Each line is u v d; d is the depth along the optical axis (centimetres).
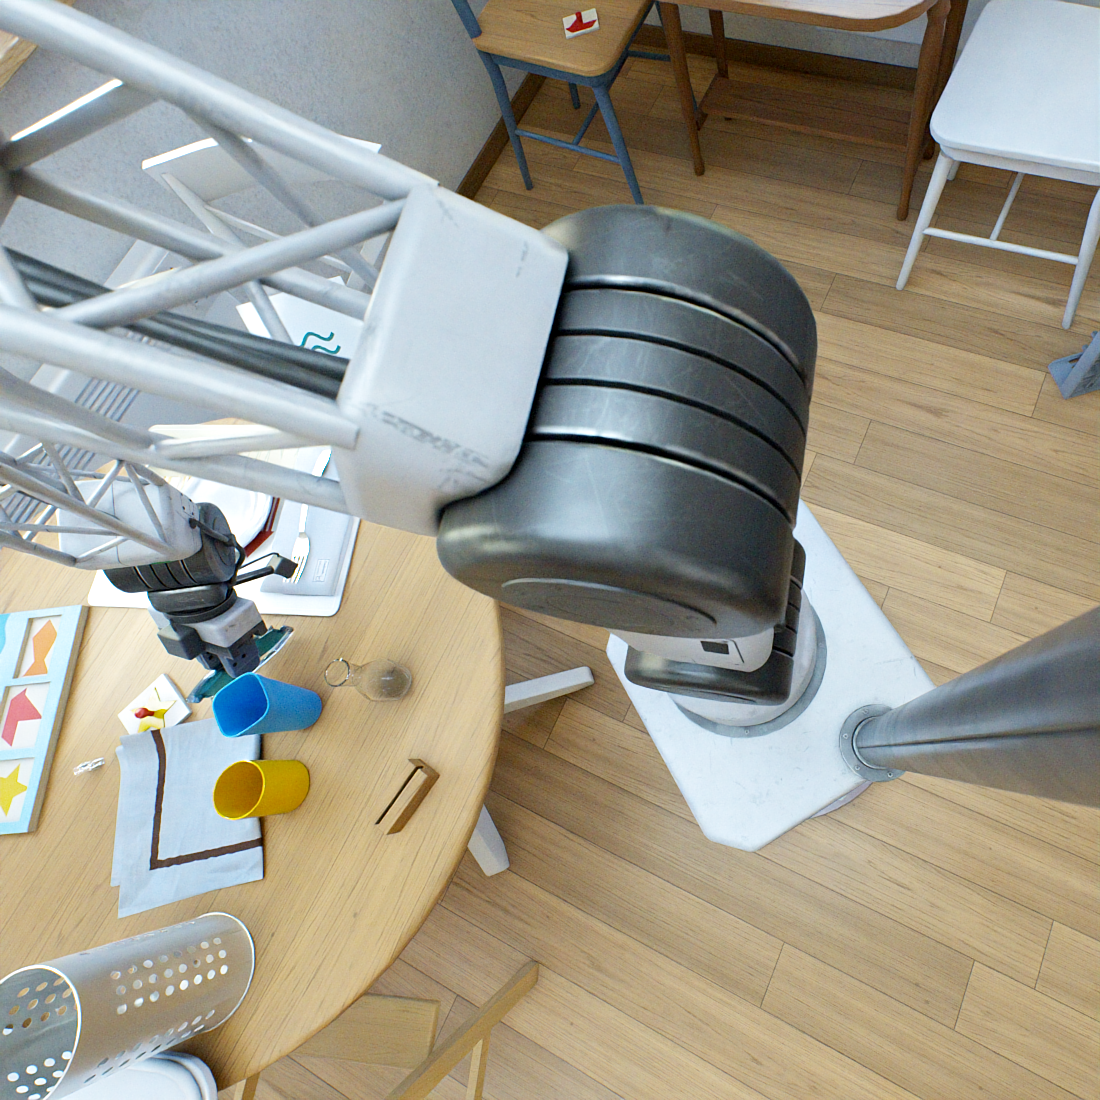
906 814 135.5
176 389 16.2
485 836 139.1
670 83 206.8
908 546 152.1
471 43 186.0
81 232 123.0
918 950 128.0
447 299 19.1
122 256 129.6
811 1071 124.8
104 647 89.0
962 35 166.3
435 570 85.1
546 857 143.5
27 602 92.9
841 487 158.7
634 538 18.8
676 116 202.4
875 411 163.3
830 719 76.6
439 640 82.1
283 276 25.1
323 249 18.5
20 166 21.6
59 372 121.3
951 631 145.0
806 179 187.8
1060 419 155.7
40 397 19.5
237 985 71.7
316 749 80.2
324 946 73.2
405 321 18.5
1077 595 143.3
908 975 127.1
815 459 161.9
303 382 20.6
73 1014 66.4
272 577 87.2
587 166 201.7
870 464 159.4
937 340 166.6
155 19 122.6
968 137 127.9
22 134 20.6
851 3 104.0
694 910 136.1
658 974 133.5
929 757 31.2
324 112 155.3
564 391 20.1
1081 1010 121.5
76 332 15.4
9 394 18.9
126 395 131.8
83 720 86.1
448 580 84.4
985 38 134.5
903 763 42.3
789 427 23.2
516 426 19.4
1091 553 145.5
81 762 84.4
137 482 55.9
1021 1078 119.8
